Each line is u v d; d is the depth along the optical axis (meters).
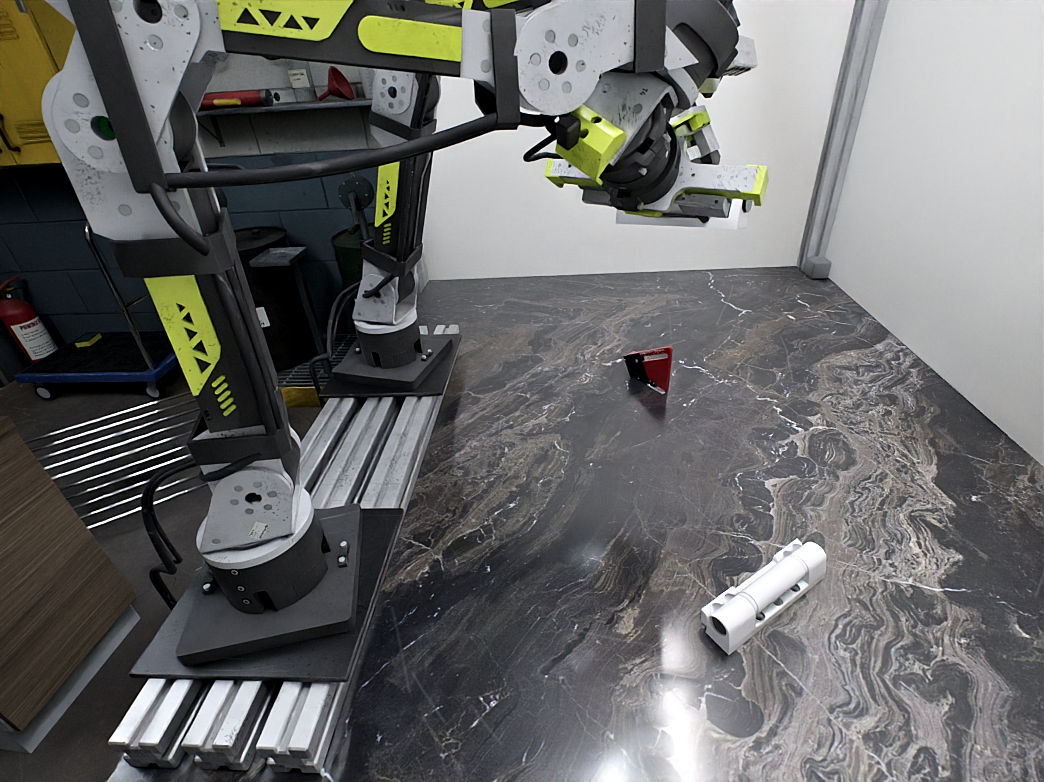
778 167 1.103
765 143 1.080
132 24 0.258
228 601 0.477
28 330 2.749
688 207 0.449
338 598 0.472
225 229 0.333
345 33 0.281
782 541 0.569
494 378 0.885
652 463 0.686
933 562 0.536
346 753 0.422
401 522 0.621
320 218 2.516
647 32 0.312
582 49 0.311
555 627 0.502
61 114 0.268
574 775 0.400
